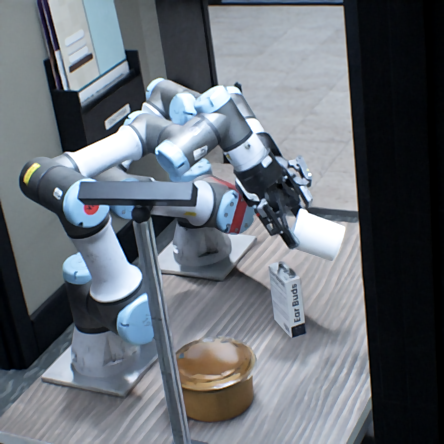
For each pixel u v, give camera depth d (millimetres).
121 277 1645
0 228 3068
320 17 6348
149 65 3829
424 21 968
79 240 1587
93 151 1676
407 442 1237
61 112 3283
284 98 5156
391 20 981
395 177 1073
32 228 3247
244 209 1988
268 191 1723
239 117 1690
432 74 1002
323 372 1764
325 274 2058
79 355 1820
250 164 1705
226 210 1964
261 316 1948
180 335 1925
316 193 4136
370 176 1086
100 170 1685
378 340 1196
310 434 1621
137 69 3563
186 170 1660
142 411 1730
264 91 5284
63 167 1607
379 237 1117
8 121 3085
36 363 3286
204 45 4536
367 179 1100
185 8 4343
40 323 3305
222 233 2143
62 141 3339
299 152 4526
